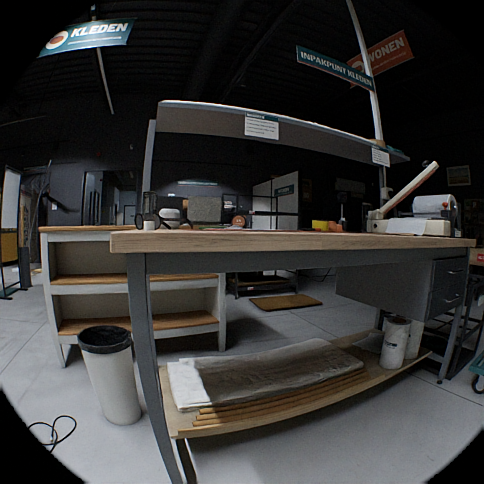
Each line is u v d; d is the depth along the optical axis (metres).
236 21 2.489
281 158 7.555
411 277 1.007
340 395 0.937
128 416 0.886
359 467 0.664
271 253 0.625
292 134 1.219
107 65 4.088
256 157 7.262
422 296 0.943
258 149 7.267
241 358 1.255
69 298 1.470
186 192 6.616
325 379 1.067
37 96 4.216
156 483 0.571
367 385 1.000
